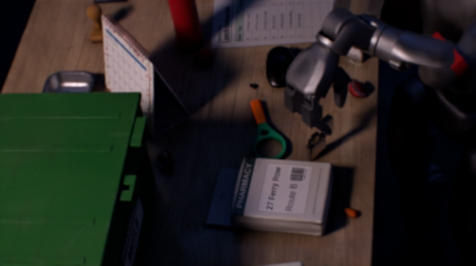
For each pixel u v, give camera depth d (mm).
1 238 1435
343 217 1655
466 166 1952
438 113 1986
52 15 2103
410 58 1565
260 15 2016
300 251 1620
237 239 1652
